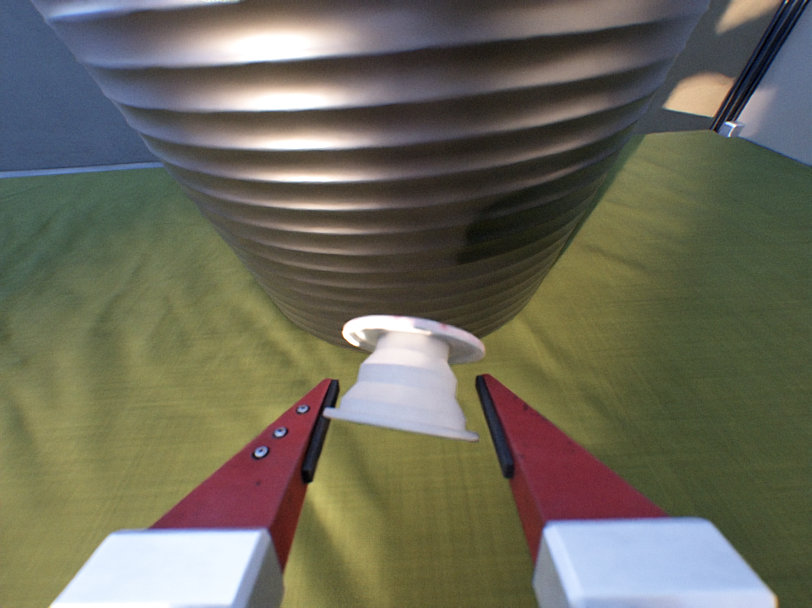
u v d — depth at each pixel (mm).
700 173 422
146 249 356
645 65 111
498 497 169
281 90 90
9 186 506
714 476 171
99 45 99
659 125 743
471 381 219
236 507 58
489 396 90
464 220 132
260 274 192
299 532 162
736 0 561
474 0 76
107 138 2894
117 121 2801
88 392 227
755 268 285
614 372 218
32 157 2985
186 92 98
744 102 489
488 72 89
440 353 82
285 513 61
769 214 345
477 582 145
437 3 75
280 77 88
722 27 588
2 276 333
